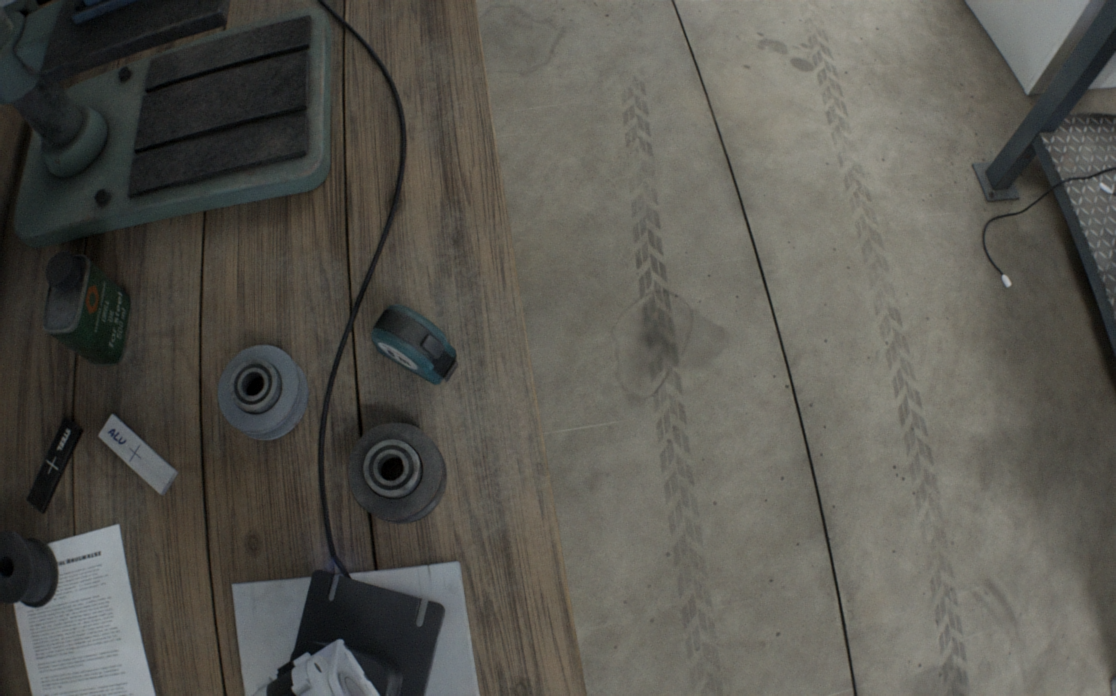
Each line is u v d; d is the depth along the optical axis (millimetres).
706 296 1777
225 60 866
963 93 1990
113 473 740
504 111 1953
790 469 1644
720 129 1930
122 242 832
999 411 1676
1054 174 1577
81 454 747
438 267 811
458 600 691
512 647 686
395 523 725
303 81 848
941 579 1552
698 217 1844
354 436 754
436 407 762
